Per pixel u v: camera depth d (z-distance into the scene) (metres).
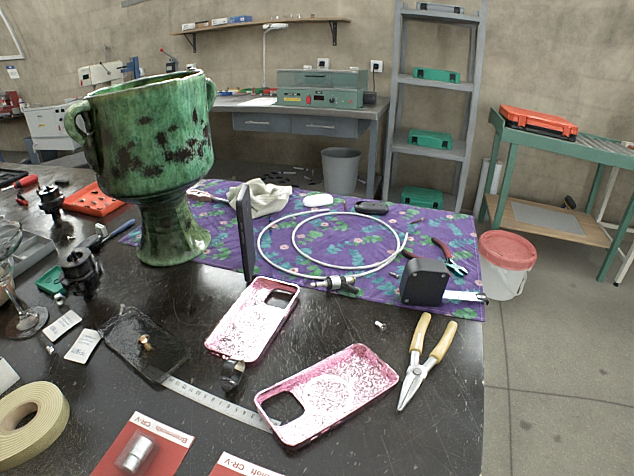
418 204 2.352
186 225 0.577
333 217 0.718
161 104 0.414
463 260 0.585
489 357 1.366
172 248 0.563
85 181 0.944
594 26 1.681
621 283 1.763
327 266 0.567
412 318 0.465
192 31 2.366
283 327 0.451
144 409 0.327
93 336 0.405
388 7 2.068
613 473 0.874
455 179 2.513
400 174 2.673
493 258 1.583
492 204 2.140
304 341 0.430
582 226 1.910
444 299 0.497
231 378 0.373
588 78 1.831
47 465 0.256
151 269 0.555
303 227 0.681
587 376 1.205
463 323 0.454
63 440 0.278
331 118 1.915
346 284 0.510
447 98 2.271
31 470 0.252
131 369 0.374
